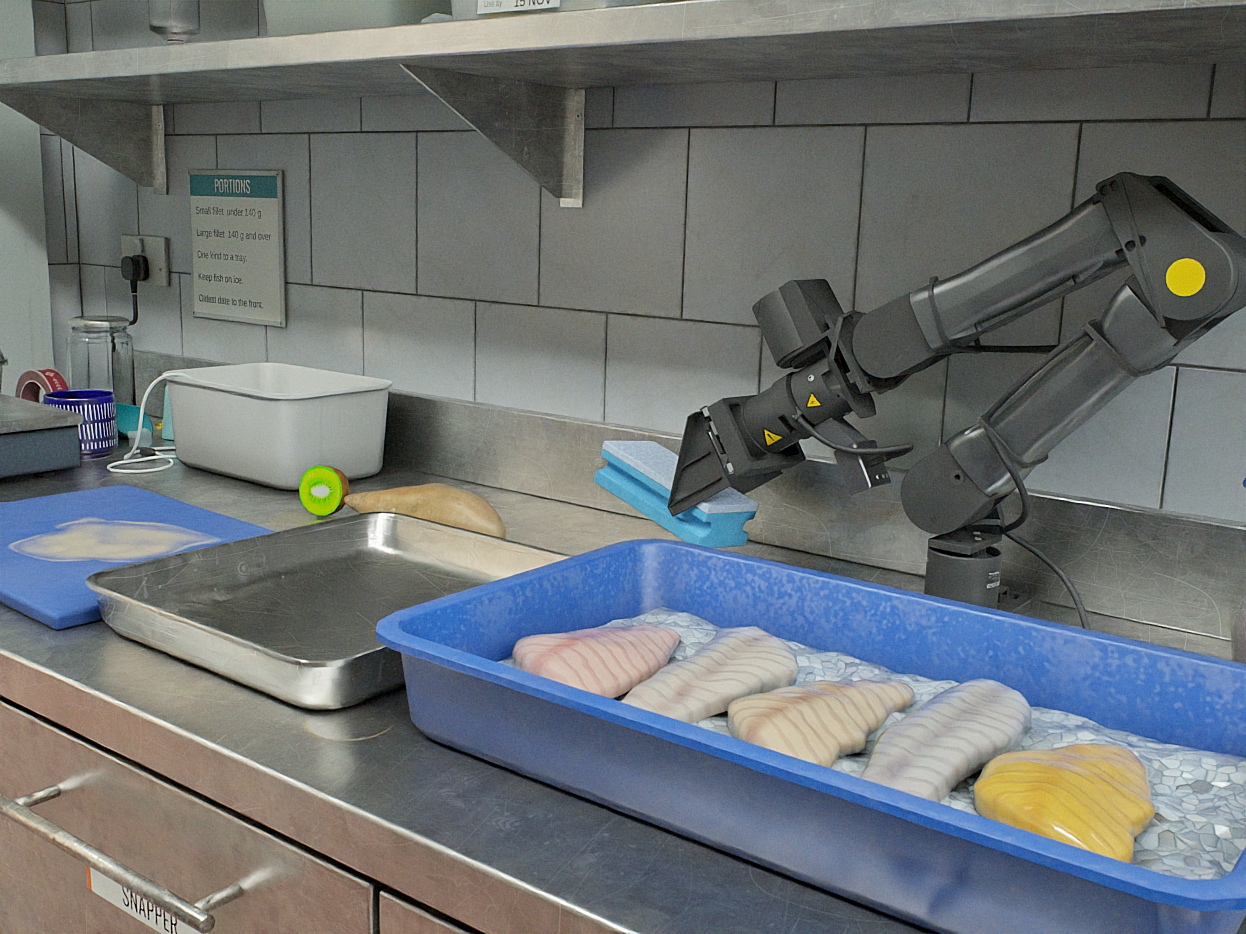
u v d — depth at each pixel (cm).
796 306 112.1
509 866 67.1
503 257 152.6
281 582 114.1
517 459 153.0
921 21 86.8
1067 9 80.9
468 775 77.6
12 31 189.9
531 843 69.6
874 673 90.3
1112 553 111.6
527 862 67.6
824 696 79.8
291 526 134.9
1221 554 106.2
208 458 157.8
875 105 121.2
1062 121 111.1
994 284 100.4
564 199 145.0
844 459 111.7
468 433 157.4
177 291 193.6
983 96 114.9
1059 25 84.9
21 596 104.6
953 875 59.7
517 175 149.4
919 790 68.7
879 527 125.0
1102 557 112.2
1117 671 82.6
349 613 106.6
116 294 203.7
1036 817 65.3
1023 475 104.2
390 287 165.2
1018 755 72.5
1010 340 116.6
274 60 127.5
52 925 99.9
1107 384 96.2
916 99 118.7
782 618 97.4
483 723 77.7
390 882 71.9
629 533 136.3
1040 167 112.7
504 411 153.2
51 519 129.3
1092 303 111.7
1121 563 111.3
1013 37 91.2
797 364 114.3
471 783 76.6
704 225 134.8
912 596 91.3
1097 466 113.5
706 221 134.6
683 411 139.9
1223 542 106.0
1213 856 65.6
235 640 87.3
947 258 119.1
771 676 84.3
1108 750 74.6
